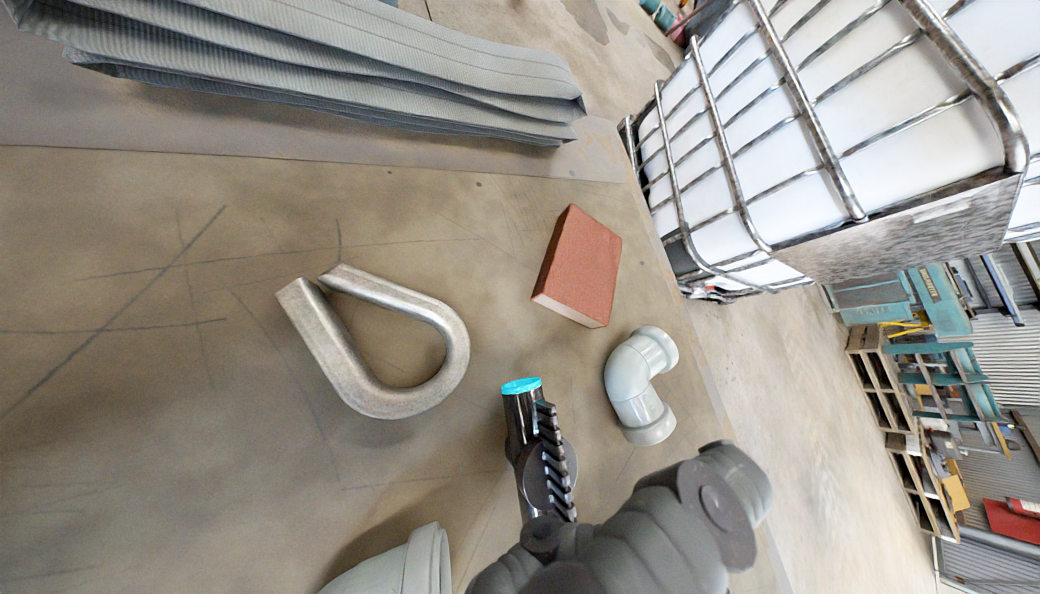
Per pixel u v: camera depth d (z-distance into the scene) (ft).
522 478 0.364
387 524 0.377
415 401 0.382
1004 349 13.086
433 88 0.536
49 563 0.230
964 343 7.909
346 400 0.340
